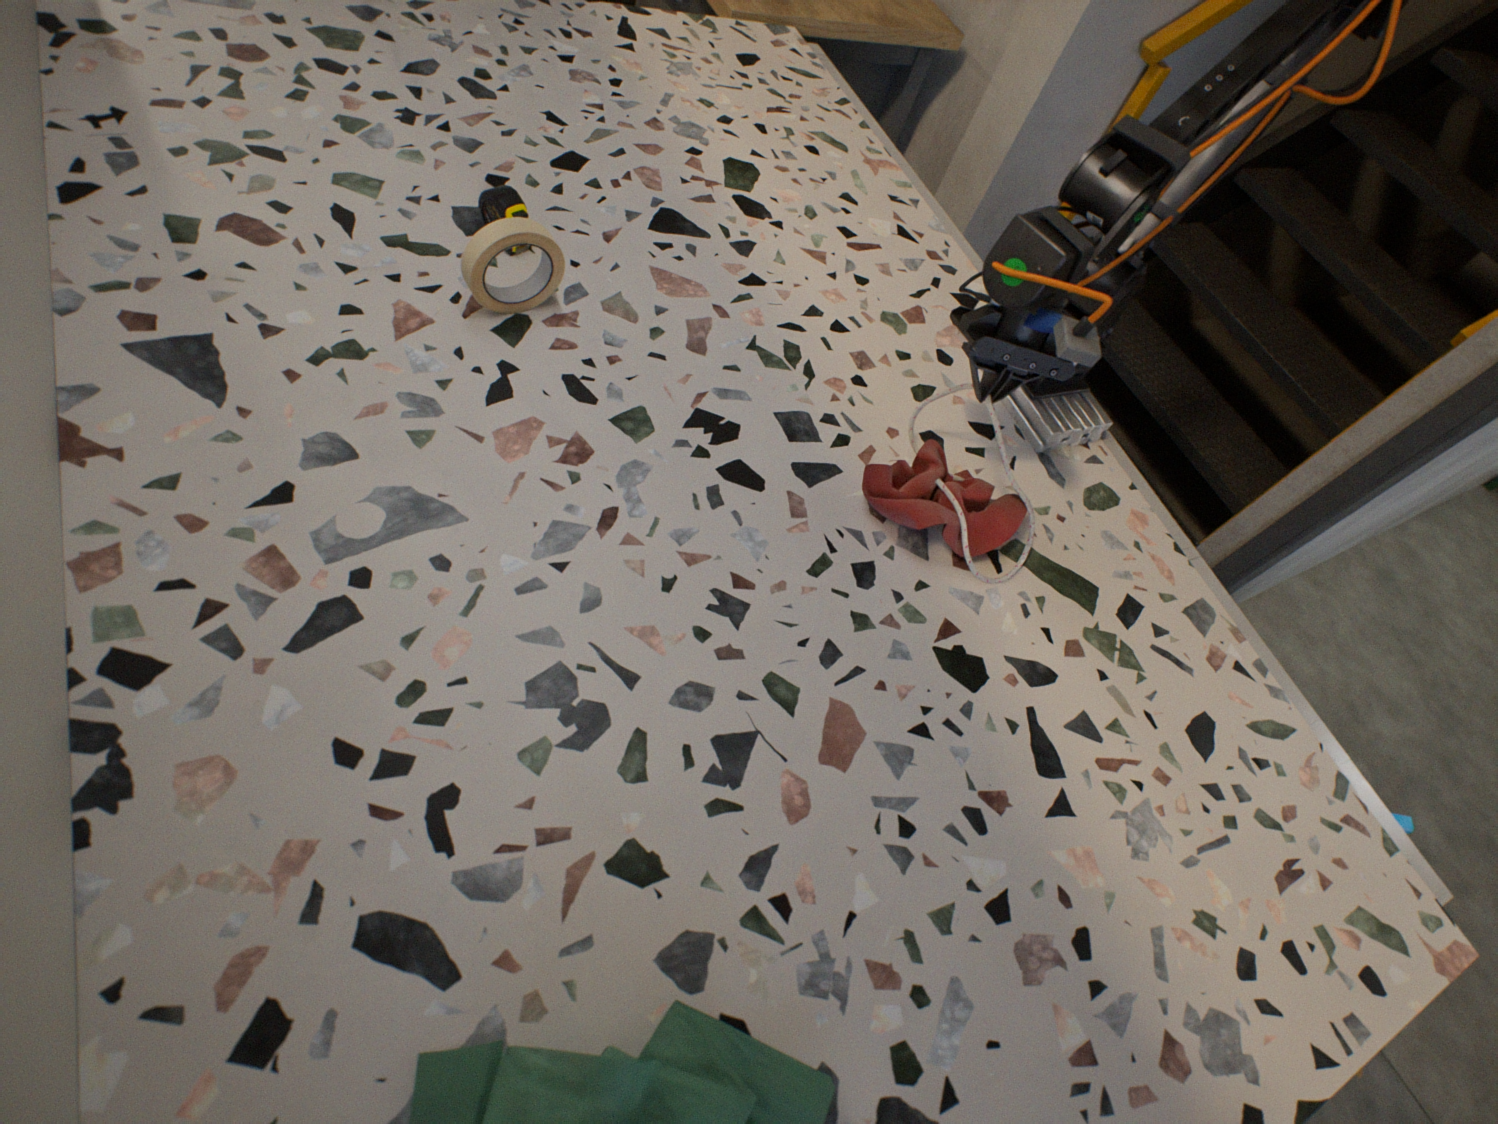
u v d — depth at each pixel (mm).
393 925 551
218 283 799
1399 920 818
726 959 605
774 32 1499
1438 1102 1681
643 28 1353
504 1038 535
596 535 775
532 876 595
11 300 639
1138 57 1792
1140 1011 681
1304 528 1488
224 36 1007
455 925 562
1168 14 1724
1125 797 797
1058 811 765
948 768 754
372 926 547
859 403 996
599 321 935
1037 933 691
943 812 727
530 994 554
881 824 703
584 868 609
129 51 940
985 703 807
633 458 840
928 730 770
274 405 743
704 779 676
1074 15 1627
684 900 619
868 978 628
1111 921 719
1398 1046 1724
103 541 630
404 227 922
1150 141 671
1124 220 677
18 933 438
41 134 826
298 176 914
